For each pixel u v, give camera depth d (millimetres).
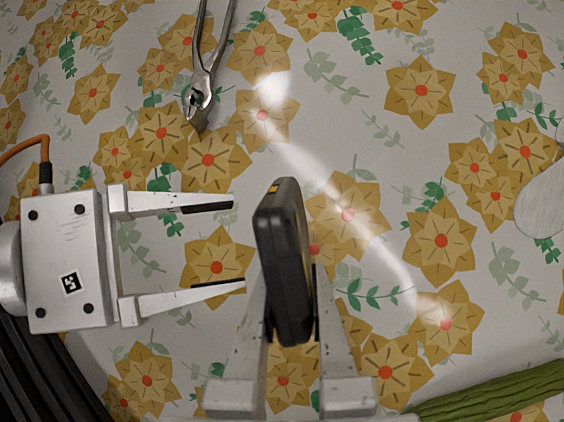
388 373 309
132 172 378
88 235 179
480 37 335
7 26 463
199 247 354
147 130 382
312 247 336
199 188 362
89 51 416
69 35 429
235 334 337
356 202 335
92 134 395
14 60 446
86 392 340
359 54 354
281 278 140
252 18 381
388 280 321
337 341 124
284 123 357
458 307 306
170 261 357
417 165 330
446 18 344
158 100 385
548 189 302
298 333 147
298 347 326
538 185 305
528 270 299
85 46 419
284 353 327
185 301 192
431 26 346
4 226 170
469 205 317
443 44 341
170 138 376
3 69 448
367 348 315
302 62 363
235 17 384
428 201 324
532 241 301
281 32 372
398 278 320
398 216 327
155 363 346
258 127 361
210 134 368
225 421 94
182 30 394
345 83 352
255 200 351
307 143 350
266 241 139
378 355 313
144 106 387
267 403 323
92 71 409
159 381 342
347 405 99
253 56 373
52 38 435
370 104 345
